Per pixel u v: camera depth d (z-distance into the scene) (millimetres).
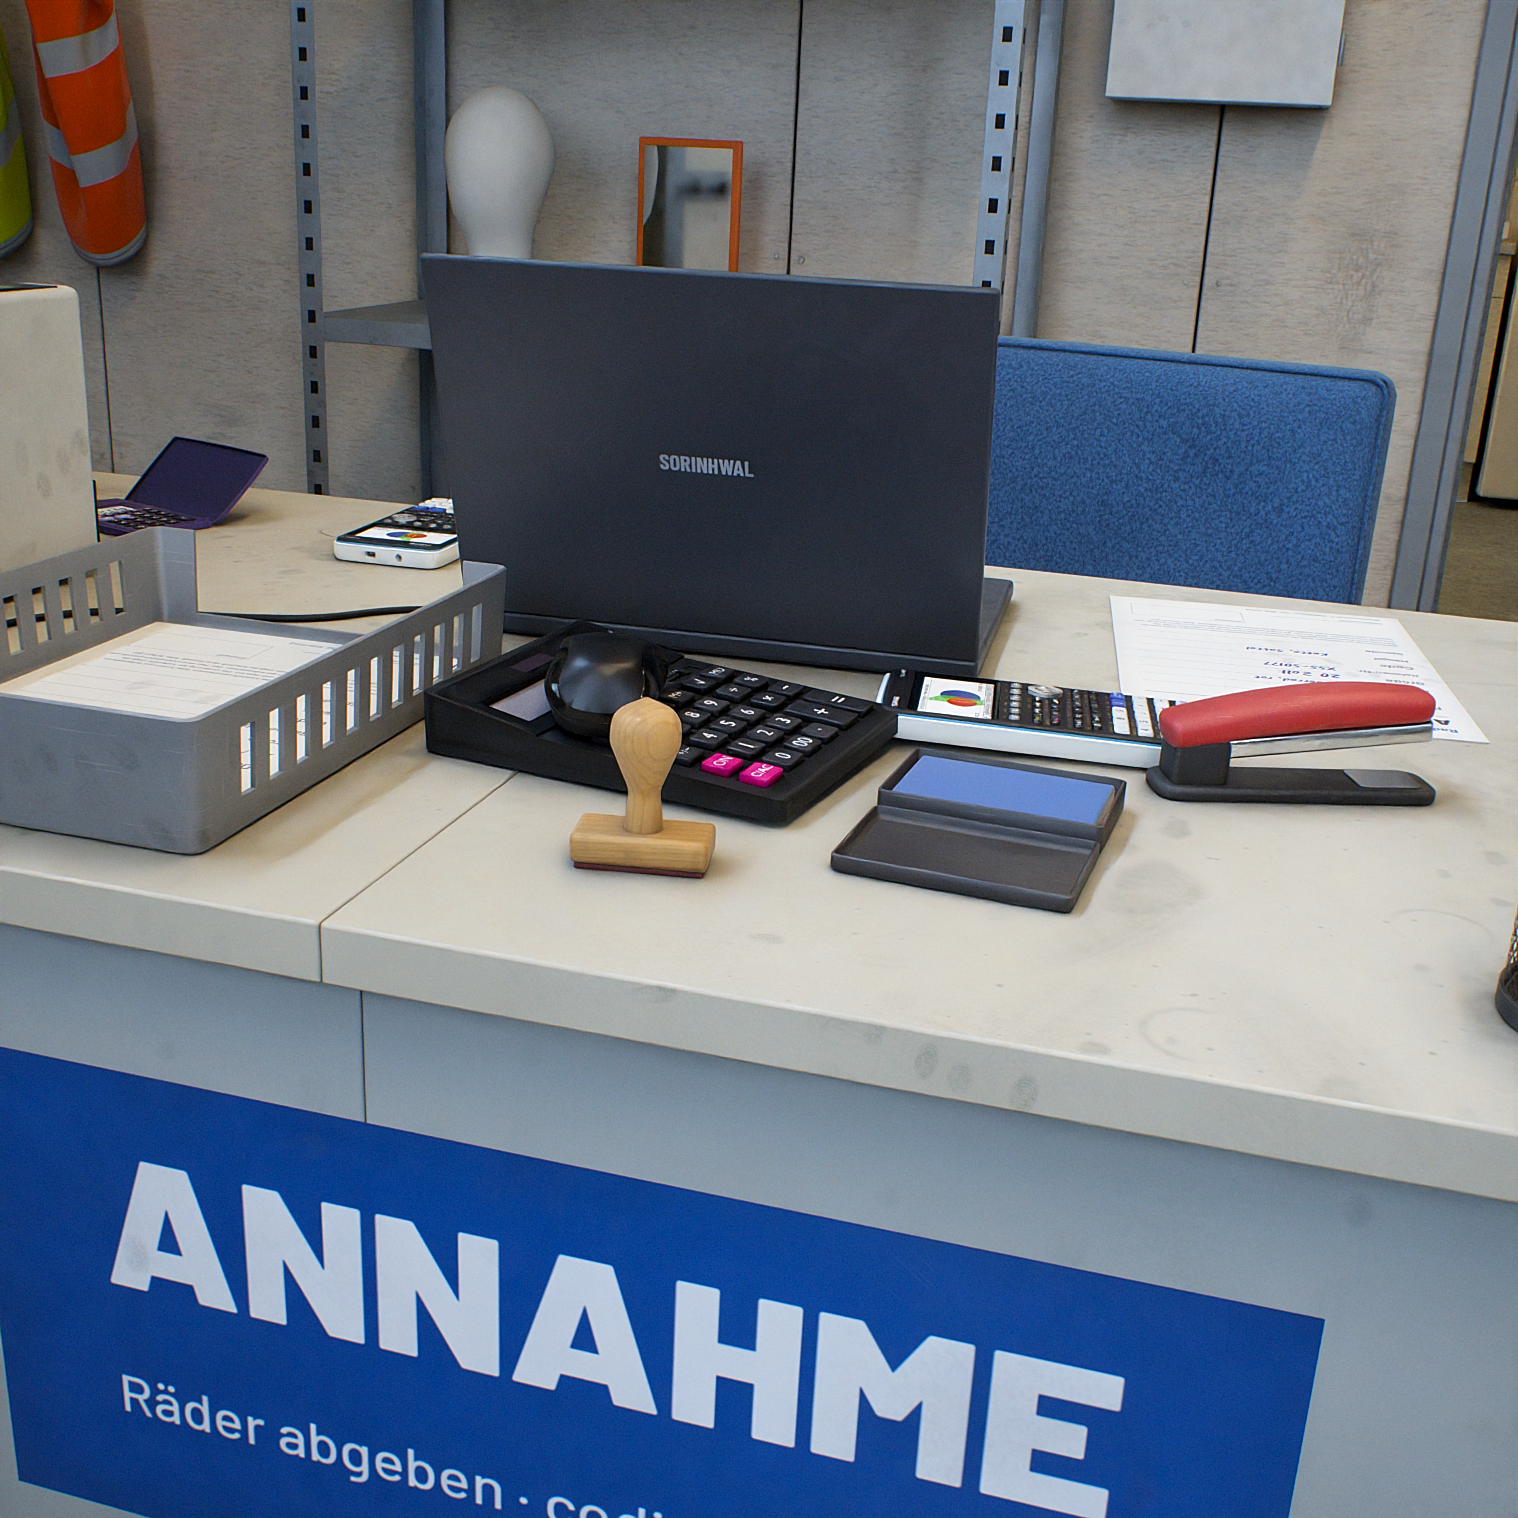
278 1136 785
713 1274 741
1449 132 2380
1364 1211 649
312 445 2543
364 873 754
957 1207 698
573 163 2736
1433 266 2436
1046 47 2470
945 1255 706
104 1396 869
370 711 943
